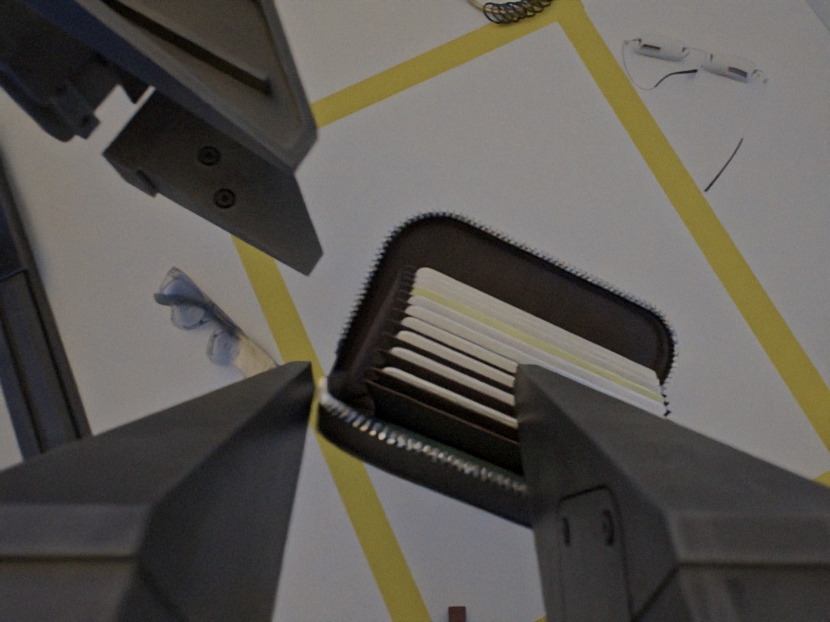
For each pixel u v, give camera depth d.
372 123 0.576
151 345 0.538
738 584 0.056
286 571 0.487
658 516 0.061
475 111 0.572
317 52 0.598
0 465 0.521
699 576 0.057
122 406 0.527
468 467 0.130
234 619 0.088
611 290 0.188
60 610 0.054
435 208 0.552
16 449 0.524
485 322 0.166
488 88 0.577
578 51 0.580
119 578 0.056
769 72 0.562
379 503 0.494
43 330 0.530
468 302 0.167
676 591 0.058
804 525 0.059
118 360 0.536
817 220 0.527
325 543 0.490
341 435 0.131
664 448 0.081
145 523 0.058
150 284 0.551
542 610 0.469
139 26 0.126
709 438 0.086
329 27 0.603
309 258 0.215
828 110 0.550
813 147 0.543
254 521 0.097
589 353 0.177
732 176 0.541
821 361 0.499
